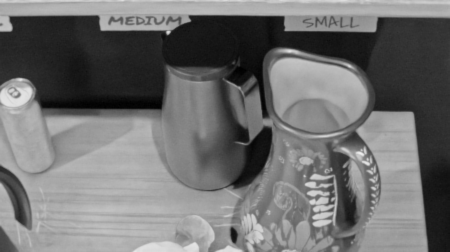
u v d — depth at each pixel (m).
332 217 1.054
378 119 1.332
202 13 0.911
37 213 1.252
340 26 1.264
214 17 1.264
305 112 1.053
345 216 1.067
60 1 0.907
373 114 1.339
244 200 1.133
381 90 1.365
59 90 1.400
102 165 1.300
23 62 1.354
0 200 1.268
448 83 1.345
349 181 1.050
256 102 1.125
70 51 1.331
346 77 1.001
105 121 1.351
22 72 1.372
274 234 1.074
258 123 1.151
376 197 0.977
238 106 1.158
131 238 1.221
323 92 1.028
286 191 1.034
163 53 1.109
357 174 1.272
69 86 1.392
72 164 1.303
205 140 1.164
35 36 1.309
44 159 1.274
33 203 1.263
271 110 0.953
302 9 0.900
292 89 1.021
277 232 1.070
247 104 1.109
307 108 1.049
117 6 0.908
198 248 1.144
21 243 1.222
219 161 1.197
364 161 0.952
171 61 1.100
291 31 1.278
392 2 0.886
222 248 1.205
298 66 1.011
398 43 1.286
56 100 1.419
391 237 1.204
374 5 0.890
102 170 1.294
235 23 1.272
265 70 0.986
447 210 1.606
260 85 1.370
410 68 1.324
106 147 1.320
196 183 1.236
